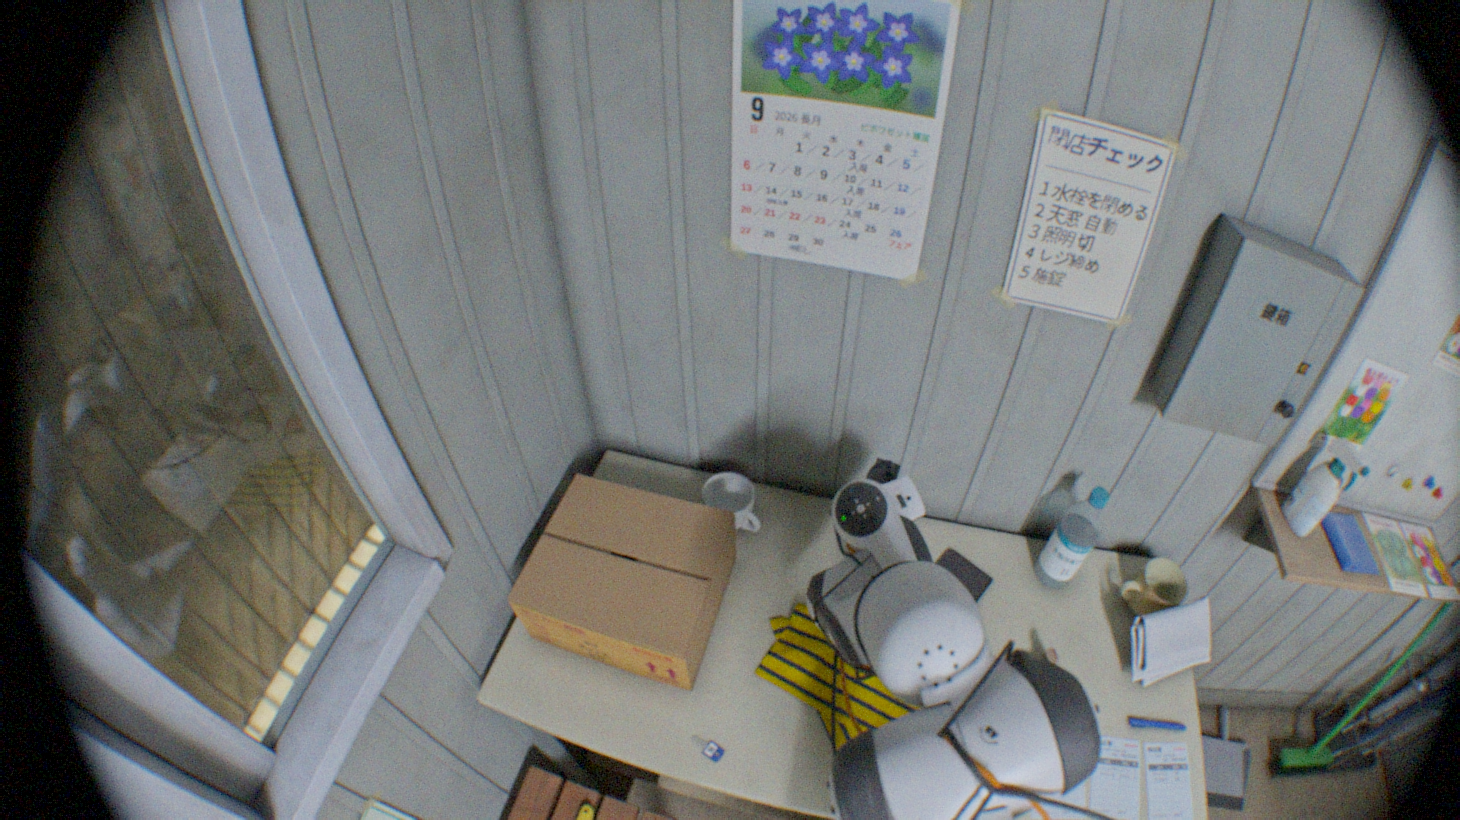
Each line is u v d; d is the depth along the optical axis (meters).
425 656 0.793
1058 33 0.587
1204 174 0.628
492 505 0.950
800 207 0.852
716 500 1.207
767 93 0.748
